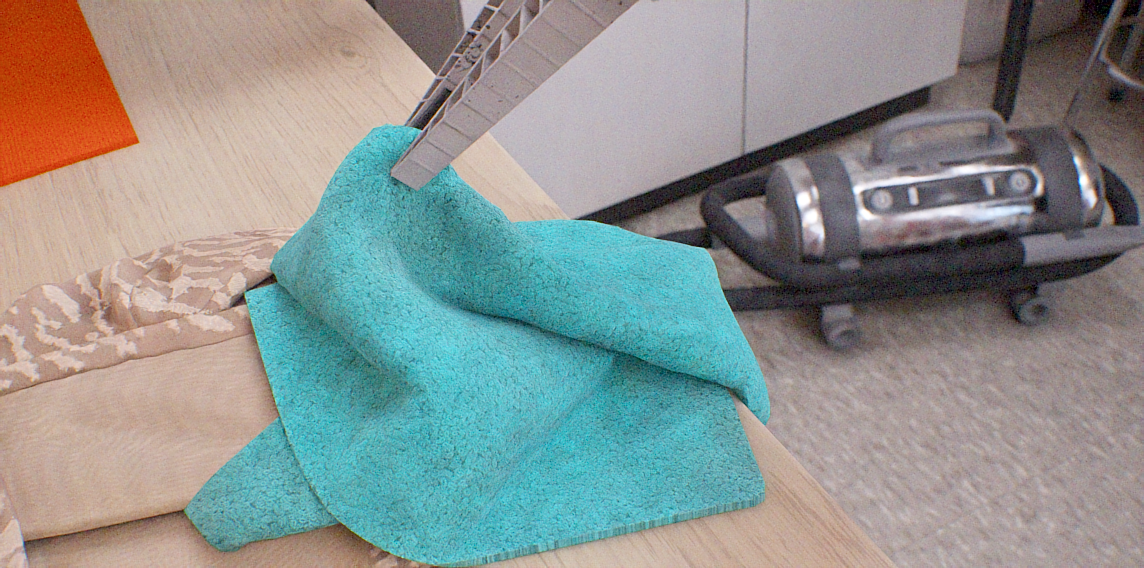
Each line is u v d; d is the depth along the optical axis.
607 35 1.710
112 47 0.714
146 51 0.706
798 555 0.384
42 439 0.410
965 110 1.594
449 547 0.387
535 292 0.401
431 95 0.393
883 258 1.595
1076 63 2.295
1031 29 2.340
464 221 0.400
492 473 0.384
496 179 0.571
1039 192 1.603
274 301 0.435
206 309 0.448
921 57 2.064
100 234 0.559
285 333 0.425
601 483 0.409
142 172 0.600
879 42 1.992
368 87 0.651
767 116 1.962
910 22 2.001
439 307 0.390
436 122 0.383
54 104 0.655
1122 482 1.486
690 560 0.386
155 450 0.411
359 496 0.380
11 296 0.527
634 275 0.445
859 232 1.595
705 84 1.855
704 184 2.052
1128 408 1.583
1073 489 1.484
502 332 0.401
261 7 0.742
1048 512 1.460
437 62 1.757
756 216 1.677
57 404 0.422
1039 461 1.524
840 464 1.546
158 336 0.432
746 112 1.933
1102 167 1.744
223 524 0.390
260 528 0.388
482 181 0.570
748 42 1.849
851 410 1.619
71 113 0.645
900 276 1.590
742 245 1.587
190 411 0.418
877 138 1.604
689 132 1.896
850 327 1.685
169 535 0.405
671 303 0.435
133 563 0.398
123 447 0.410
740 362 0.437
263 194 0.576
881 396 1.636
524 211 0.548
